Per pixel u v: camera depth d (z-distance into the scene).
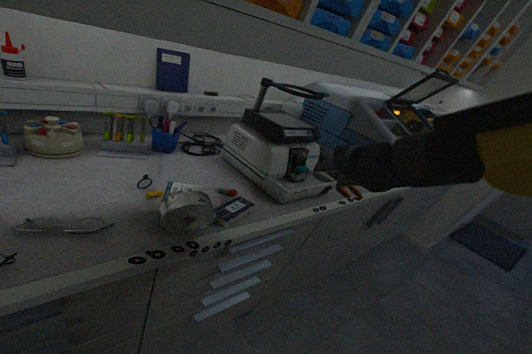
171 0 0.486
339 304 1.494
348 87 1.127
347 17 0.782
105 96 0.727
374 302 1.570
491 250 2.432
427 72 1.163
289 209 0.726
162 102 0.823
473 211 1.973
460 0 1.005
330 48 0.772
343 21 0.743
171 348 0.974
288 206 0.738
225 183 0.764
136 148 0.775
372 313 1.494
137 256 0.472
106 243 0.481
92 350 0.635
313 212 0.742
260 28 0.615
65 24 0.631
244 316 1.293
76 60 0.690
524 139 0.247
